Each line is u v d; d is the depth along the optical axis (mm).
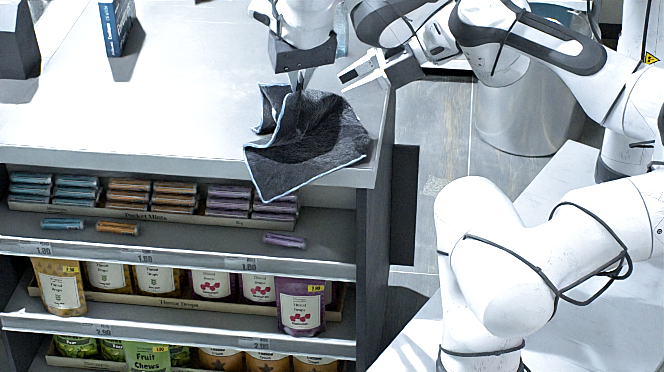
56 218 2002
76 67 2016
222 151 1786
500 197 1356
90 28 2140
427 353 1655
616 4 3835
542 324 1258
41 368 2287
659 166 1369
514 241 1273
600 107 1525
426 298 2812
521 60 1660
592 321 1706
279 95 1750
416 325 1705
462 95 3618
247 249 1955
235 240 1976
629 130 1515
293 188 1744
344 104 1840
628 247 1304
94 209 2026
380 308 2451
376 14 1453
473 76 3717
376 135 1818
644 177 1335
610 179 1809
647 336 1678
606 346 1662
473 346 1374
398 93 3634
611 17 3869
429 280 2869
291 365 2279
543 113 3215
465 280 1281
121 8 2043
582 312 1723
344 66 2006
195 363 2288
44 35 2119
